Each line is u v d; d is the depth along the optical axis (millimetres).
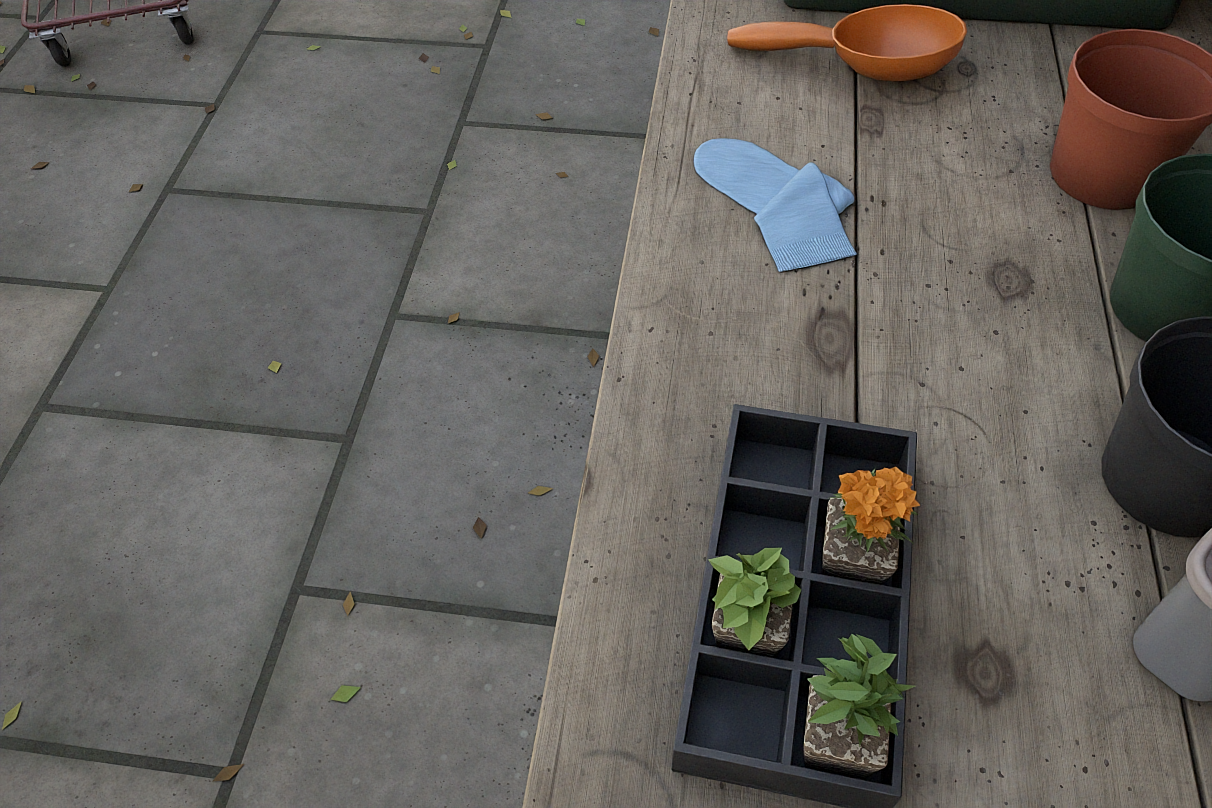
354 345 1975
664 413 779
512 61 2505
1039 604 678
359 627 1626
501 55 2521
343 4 2669
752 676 634
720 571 615
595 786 615
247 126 2381
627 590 692
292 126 2377
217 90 2465
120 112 2423
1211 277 720
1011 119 975
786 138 966
